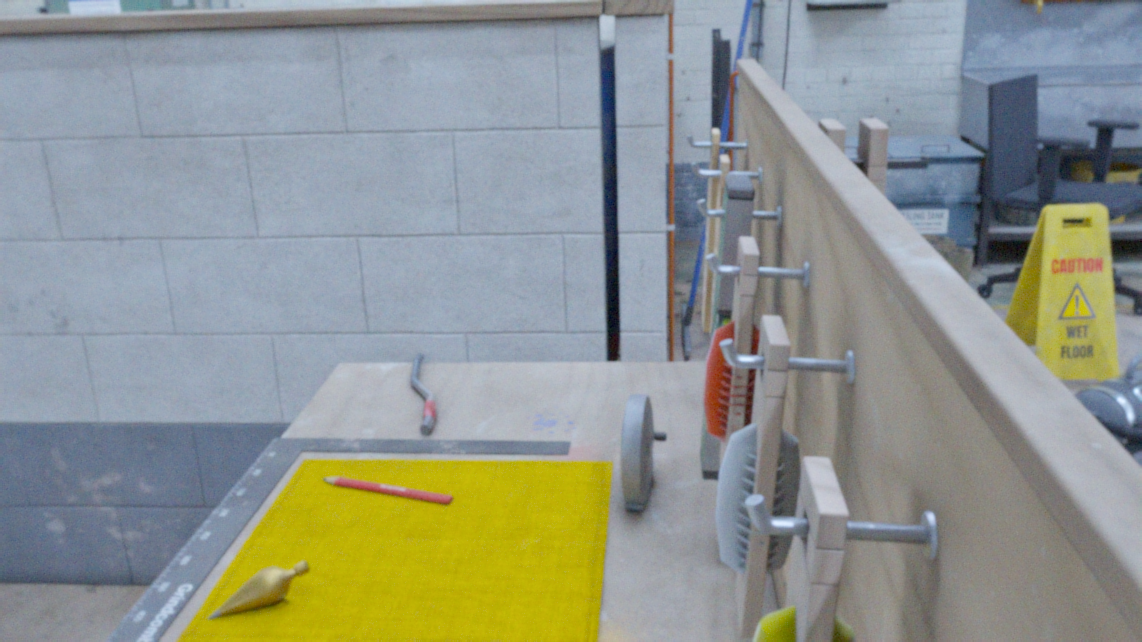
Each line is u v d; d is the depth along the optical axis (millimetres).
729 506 638
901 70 5200
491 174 2179
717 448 1022
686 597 1012
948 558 407
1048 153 4065
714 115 4678
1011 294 4552
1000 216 5058
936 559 425
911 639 468
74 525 2556
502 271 2249
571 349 2298
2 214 2294
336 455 1333
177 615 1010
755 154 1211
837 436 661
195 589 1050
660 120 2114
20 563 2607
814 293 756
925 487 442
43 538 2576
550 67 2096
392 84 2132
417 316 2300
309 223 2246
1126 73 5073
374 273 2274
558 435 1367
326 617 997
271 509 1201
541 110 2126
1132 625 240
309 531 1149
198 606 1025
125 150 2223
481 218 2213
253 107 2170
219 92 2165
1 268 2338
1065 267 3510
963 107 5127
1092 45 5079
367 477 1268
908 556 473
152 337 2367
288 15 2081
